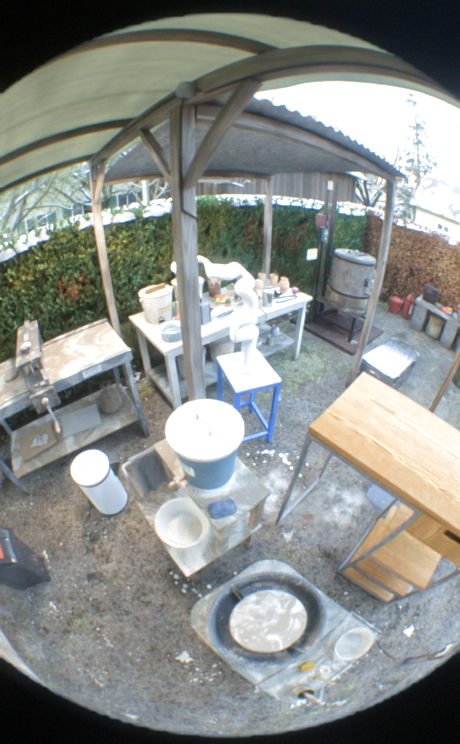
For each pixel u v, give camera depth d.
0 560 0.768
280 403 2.489
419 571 0.811
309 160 1.461
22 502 1.543
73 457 1.961
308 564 1.344
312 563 1.347
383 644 0.733
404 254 3.934
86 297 2.045
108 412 2.064
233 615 0.750
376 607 1.000
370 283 2.974
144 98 0.532
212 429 0.857
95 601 1.077
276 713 0.389
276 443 2.130
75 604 1.019
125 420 2.040
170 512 1.226
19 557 0.874
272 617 0.735
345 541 1.438
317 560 1.359
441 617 0.694
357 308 3.107
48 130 0.496
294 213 3.029
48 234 1.551
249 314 1.549
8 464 1.798
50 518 1.496
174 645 0.914
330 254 3.174
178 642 0.935
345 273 2.938
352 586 1.170
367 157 1.071
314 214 3.227
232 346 2.510
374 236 4.147
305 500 1.719
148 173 1.618
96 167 1.350
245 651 0.671
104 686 0.492
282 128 0.720
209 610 0.850
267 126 0.687
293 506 1.663
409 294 4.073
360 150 0.938
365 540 1.365
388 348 2.613
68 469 1.863
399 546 0.961
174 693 0.581
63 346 1.780
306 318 3.745
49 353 1.713
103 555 1.355
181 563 1.044
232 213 2.512
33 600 0.925
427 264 3.528
